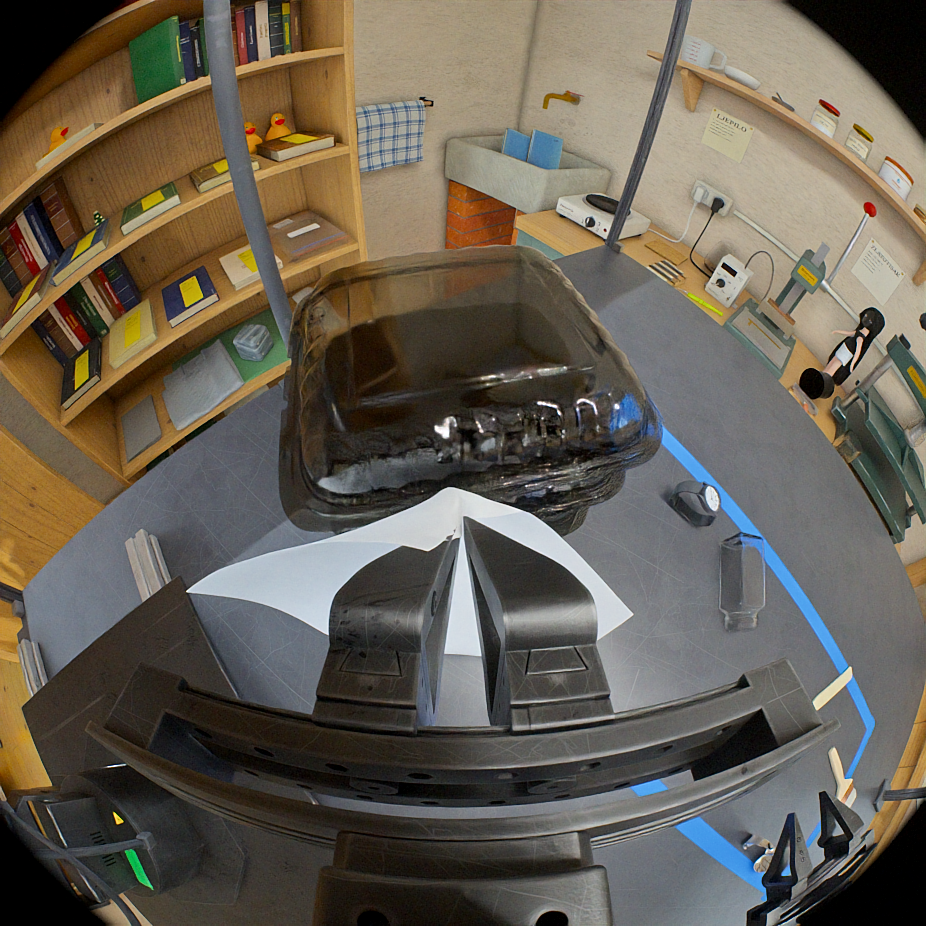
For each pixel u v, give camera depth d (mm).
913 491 394
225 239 855
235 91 121
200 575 309
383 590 75
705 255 941
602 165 1006
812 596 327
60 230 369
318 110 574
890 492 494
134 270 696
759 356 671
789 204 574
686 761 57
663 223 991
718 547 358
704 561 349
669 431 429
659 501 381
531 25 653
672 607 325
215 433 386
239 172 177
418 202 1225
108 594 280
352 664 64
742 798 210
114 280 594
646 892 163
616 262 626
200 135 533
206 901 104
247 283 749
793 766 216
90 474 1003
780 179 543
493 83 878
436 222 1363
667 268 789
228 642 283
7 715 491
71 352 607
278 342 1057
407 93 786
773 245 709
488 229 1410
